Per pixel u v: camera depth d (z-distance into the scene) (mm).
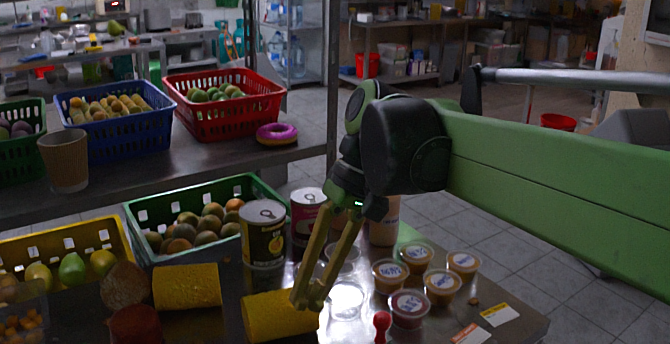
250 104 1199
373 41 5616
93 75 3715
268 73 2885
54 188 939
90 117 1120
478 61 5923
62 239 1327
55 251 1326
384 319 757
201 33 5896
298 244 1105
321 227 593
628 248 251
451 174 460
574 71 358
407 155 451
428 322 879
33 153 939
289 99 5010
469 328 861
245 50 1516
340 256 624
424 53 6146
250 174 1615
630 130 2045
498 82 466
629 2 2519
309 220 1071
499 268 2376
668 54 2398
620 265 258
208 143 1187
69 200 895
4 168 915
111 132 1055
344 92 5309
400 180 461
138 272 872
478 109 492
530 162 338
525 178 345
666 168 222
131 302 844
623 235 255
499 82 464
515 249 2536
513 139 356
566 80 365
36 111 2953
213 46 6479
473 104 496
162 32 5721
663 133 2087
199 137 1184
